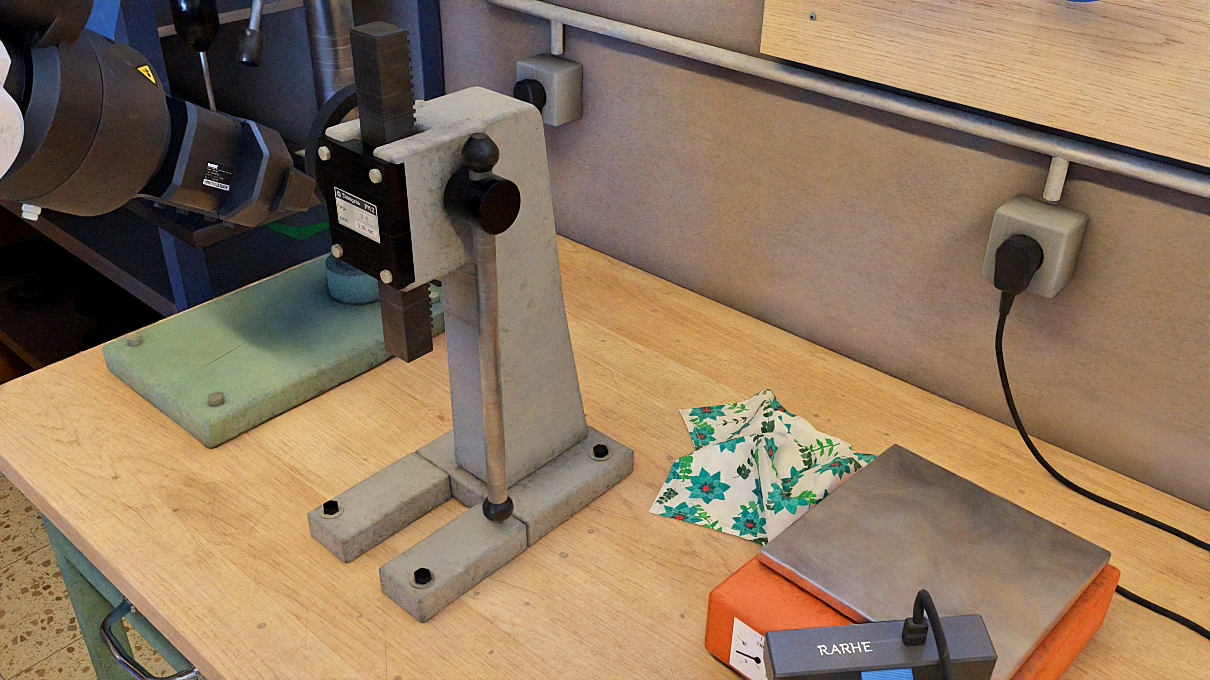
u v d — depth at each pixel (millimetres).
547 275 924
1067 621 809
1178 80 873
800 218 1231
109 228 1608
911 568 829
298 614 903
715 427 1134
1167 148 899
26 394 1170
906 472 930
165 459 1077
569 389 1012
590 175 1438
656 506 1025
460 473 1018
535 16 1391
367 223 780
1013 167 1035
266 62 1880
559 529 998
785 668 584
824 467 1005
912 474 927
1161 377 1017
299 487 1044
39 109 448
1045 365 1094
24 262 2250
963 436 1129
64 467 1064
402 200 760
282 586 931
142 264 1512
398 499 985
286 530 991
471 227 823
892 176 1128
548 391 988
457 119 800
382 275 787
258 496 1031
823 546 849
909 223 1137
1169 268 973
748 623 808
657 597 926
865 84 1108
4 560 2213
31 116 448
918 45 1013
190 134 530
